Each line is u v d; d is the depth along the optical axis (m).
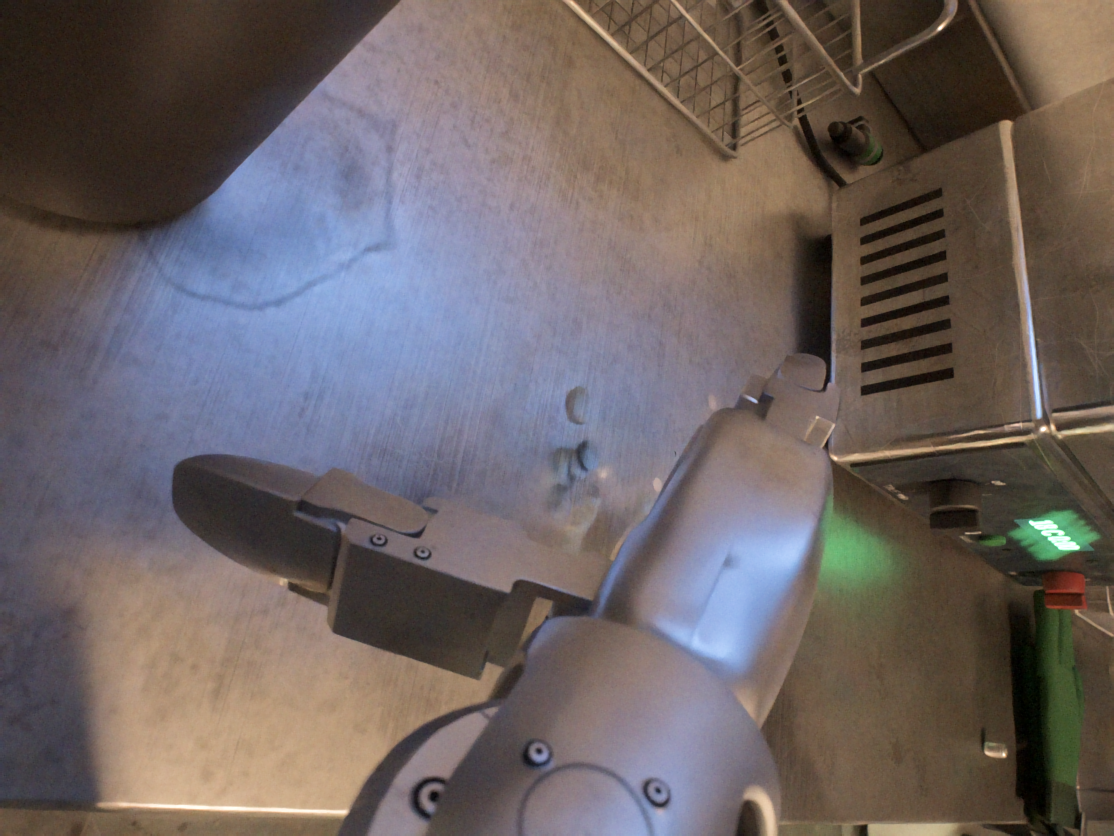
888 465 0.384
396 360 0.232
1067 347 0.325
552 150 0.304
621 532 0.292
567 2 0.324
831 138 0.511
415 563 0.136
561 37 0.322
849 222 0.448
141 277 0.183
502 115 0.286
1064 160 0.358
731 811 0.094
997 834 1.818
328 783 0.193
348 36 0.130
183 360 0.186
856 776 0.389
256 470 0.148
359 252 0.229
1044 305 0.340
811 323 0.447
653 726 0.096
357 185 0.233
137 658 0.167
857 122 0.533
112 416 0.173
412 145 0.252
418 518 0.147
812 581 0.138
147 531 0.174
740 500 0.141
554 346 0.284
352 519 0.141
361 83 0.241
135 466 0.174
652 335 0.330
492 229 0.272
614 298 0.315
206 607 0.180
